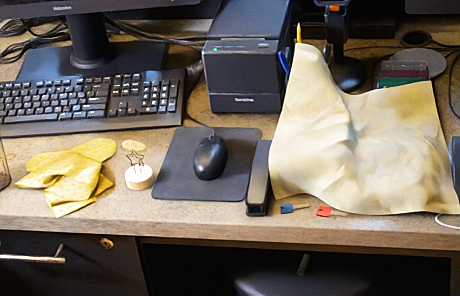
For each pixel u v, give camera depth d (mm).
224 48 1698
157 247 1754
